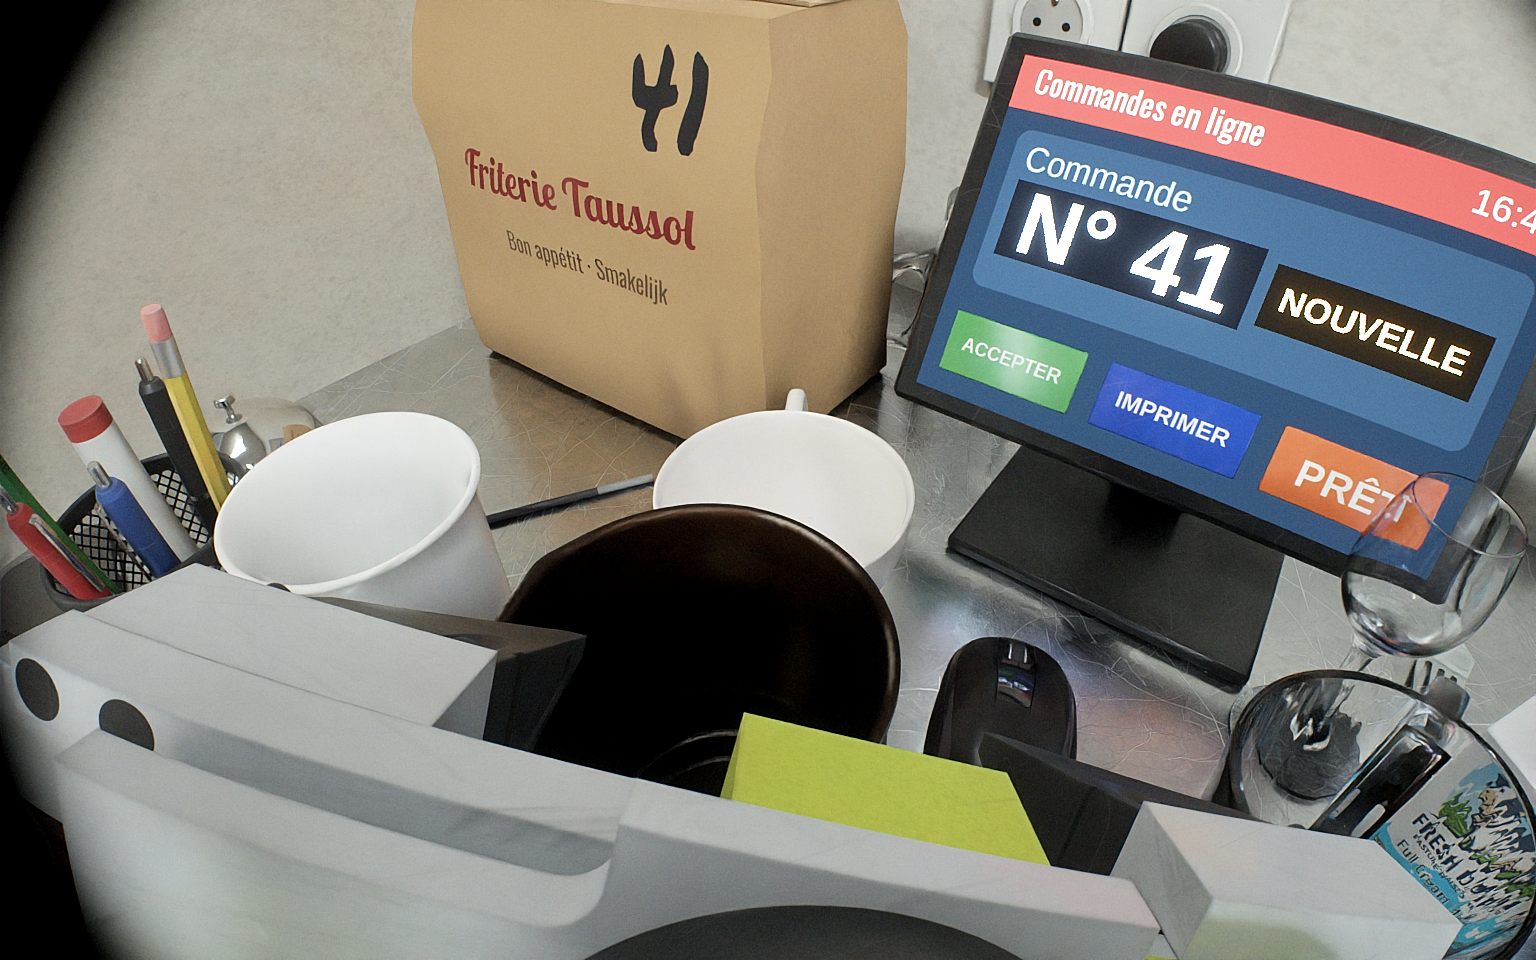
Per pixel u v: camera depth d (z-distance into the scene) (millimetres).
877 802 66
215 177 699
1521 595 365
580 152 347
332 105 762
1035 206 331
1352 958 86
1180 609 346
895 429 455
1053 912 57
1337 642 343
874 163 391
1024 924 57
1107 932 58
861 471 358
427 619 115
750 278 340
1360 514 285
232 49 656
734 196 319
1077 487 408
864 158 382
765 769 66
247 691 68
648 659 247
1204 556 372
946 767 75
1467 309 258
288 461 239
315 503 250
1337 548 291
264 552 226
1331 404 286
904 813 65
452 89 377
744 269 339
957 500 410
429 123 402
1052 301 334
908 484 320
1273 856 95
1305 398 290
